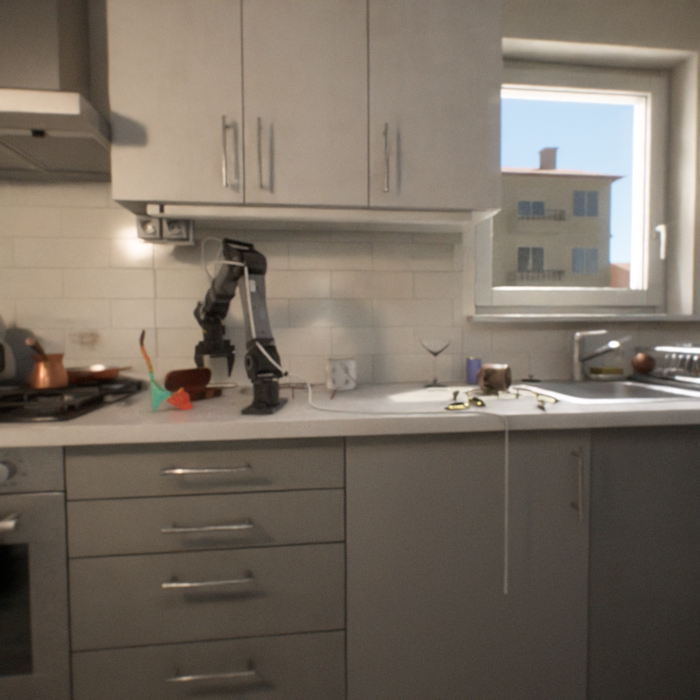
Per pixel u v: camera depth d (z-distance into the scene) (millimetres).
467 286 1630
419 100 1253
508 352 1649
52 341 1469
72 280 1469
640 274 1840
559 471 1048
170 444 950
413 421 977
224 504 967
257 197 1213
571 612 1065
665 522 1089
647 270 1814
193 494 966
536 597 1054
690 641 1109
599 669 1084
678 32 1685
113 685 955
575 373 1584
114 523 943
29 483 921
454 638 1037
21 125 1062
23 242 1448
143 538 951
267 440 973
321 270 1561
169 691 969
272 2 1199
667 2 1676
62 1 1287
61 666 942
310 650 1001
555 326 1674
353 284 1574
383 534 1010
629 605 1086
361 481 1000
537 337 1659
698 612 1108
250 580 943
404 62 1244
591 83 1757
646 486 1079
